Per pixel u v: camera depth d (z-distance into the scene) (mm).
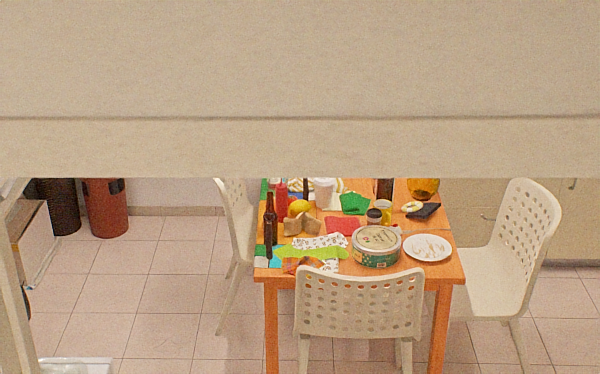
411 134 725
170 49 702
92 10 686
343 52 697
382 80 709
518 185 3203
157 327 3688
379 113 727
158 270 4102
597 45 685
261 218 3152
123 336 3637
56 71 718
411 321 2829
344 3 673
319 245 2948
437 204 3132
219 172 756
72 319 3757
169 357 3501
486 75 703
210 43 697
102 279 4042
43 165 760
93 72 717
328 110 728
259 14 681
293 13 680
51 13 689
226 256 4204
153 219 4563
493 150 731
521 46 688
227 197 3220
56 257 4233
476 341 3555
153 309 3810
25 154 754
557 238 3887
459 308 3066
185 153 746
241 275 3446
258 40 694
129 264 4158
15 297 935
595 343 3532
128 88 724
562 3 666
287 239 3014
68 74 720
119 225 4366
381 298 2688
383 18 679
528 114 722
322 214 3176
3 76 724
